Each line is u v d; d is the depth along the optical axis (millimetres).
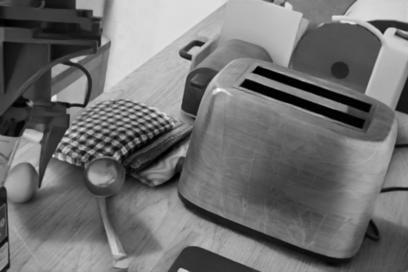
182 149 1124
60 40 582
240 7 1269
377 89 1240
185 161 1003
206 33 1571
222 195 975
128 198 1009
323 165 907
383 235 1062
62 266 861
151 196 1025
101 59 1366
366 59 1228
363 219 939
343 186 911
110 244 879
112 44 2811
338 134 891
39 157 1052
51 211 948
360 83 1248
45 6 602
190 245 947
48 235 905
